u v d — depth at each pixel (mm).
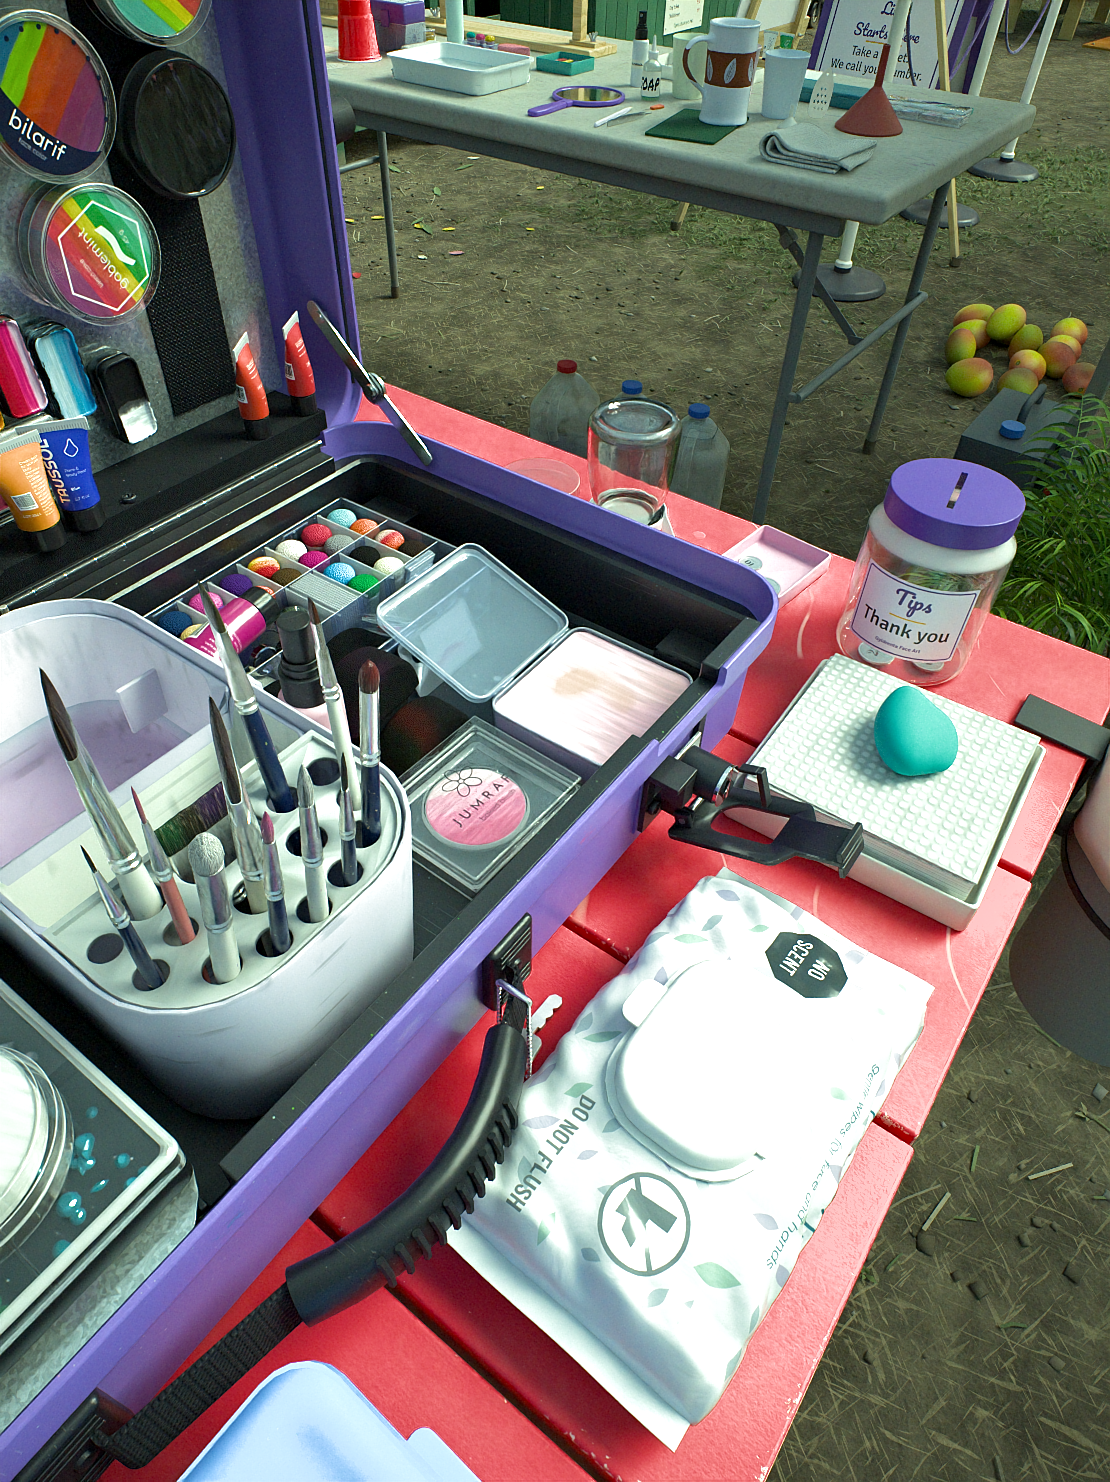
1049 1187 1108
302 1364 292
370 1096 359
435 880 467
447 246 3331
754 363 2699
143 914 339
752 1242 333
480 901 370
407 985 343
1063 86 5438
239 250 577
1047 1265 1049
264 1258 347
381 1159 396
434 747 505
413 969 348
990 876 479
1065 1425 946
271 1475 271
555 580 606
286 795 373
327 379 645
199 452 584
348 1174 391
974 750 528
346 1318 355
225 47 523
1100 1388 969
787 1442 931
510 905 367
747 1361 348
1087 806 568
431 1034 382
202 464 574
